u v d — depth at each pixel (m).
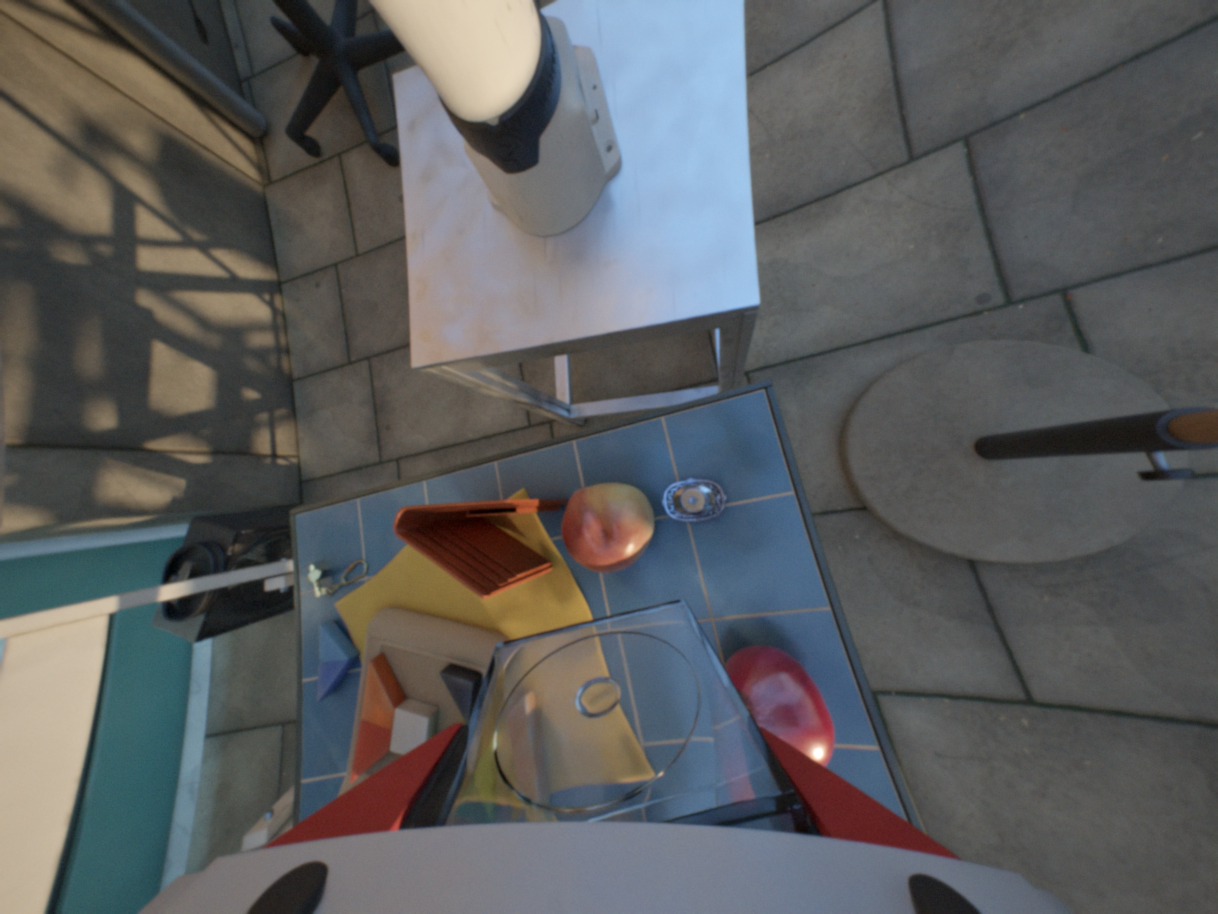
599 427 0.397
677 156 0.464
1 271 1.057
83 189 1.207
